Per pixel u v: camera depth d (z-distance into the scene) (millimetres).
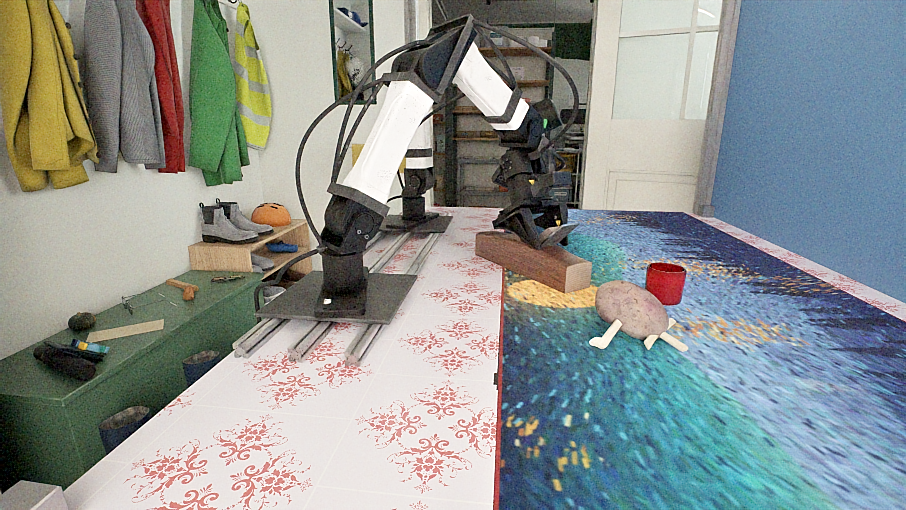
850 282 816
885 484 343
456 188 4701
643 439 401
